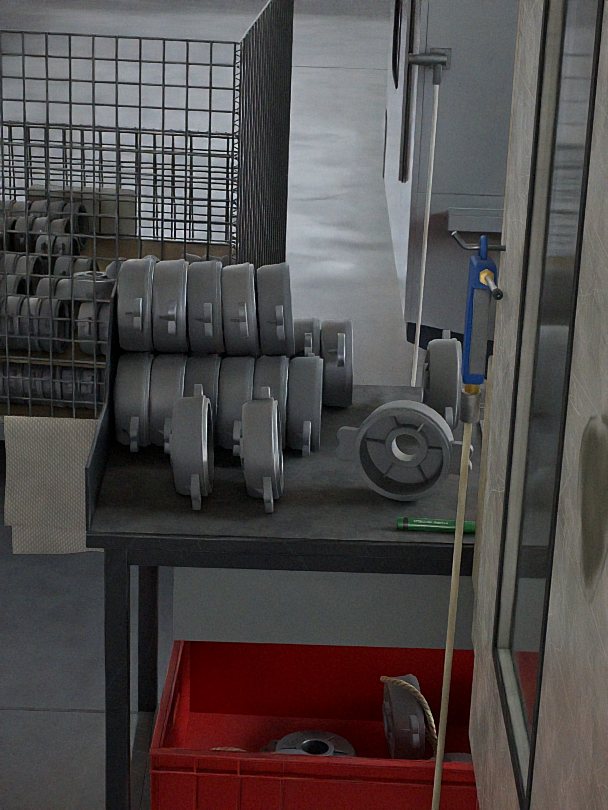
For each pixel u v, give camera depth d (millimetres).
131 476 2407
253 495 2326
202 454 2283
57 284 4415
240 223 4116
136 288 2448
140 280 2453
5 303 4187
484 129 3507
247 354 2492
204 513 2309
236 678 2852
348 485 2405
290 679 2849
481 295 1837
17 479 2765
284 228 5094
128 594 2302
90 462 2234
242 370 2445
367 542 2255
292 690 2856
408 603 2332
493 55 3456
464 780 2447
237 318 2445
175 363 2451
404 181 3778
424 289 3623
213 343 2470
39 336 4356
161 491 2367
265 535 2256
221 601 2332
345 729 2845
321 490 2387
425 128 3507
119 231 5202
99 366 4243
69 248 4721
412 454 2508
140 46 3946
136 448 2431
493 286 1727
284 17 4737
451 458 2326
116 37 3943
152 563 2282
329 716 2870
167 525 2273
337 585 2323
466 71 3467
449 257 3599
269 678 2850
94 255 4124
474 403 1908
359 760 2437
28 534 2831
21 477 2764
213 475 2420
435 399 2524
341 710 2865
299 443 2466
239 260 4147
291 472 2438
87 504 2235
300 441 2462
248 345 2470
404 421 2363
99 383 4241
